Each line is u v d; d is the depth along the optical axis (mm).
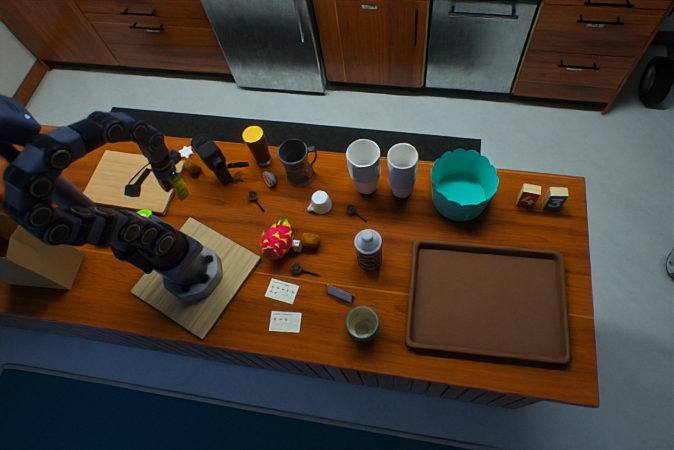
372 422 1988
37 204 768
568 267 1298
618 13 2058
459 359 1205
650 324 2097
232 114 2821
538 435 1923
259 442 1976
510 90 2691
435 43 2385
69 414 2079
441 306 1269
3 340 2262
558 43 2252
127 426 2039
